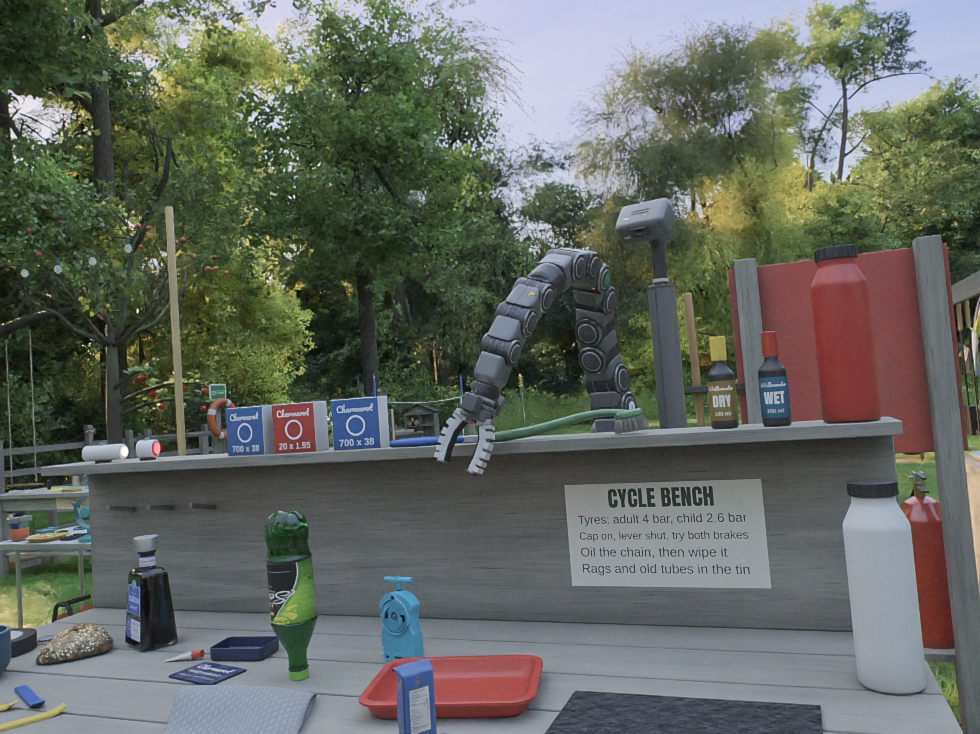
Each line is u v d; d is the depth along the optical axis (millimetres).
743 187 34412
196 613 1497
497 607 1295
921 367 2470
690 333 2676
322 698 1003
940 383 2388
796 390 2599
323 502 1419
